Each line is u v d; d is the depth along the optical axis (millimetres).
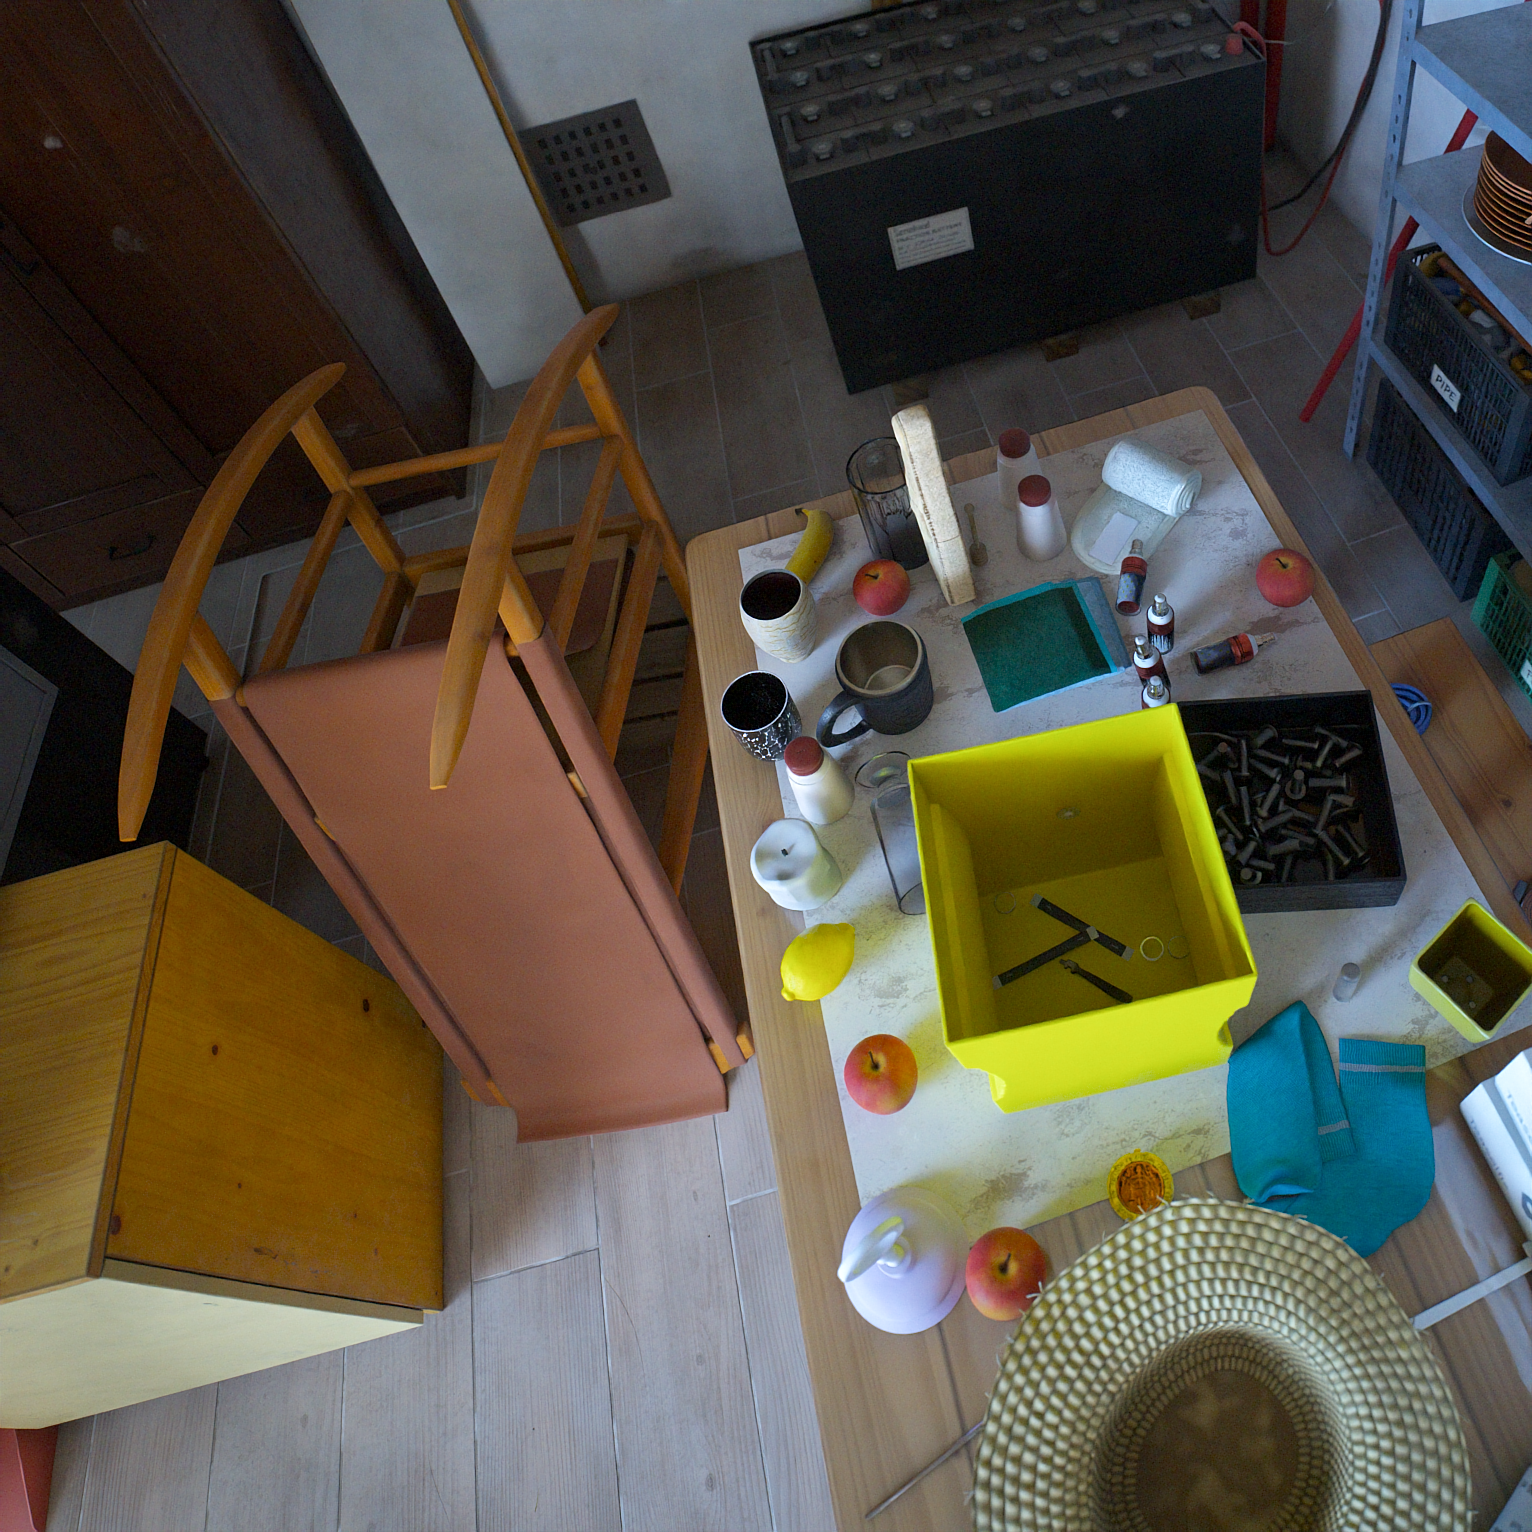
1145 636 1283
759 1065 1003
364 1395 1392
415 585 1783
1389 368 2097
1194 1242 794
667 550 1822
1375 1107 914
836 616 1347
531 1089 1608
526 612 1252
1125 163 2387
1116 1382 744
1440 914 1030
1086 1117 943
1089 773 949
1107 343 2727
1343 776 1098
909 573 1380
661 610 2023
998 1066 801
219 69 1916
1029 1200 901
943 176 2274
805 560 1365
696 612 1373
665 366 2841
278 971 1385
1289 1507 734
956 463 1499
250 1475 1328
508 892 1437
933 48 2509
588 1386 1389
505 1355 1420
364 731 1294
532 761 1345
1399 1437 696
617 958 1514
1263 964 1018
